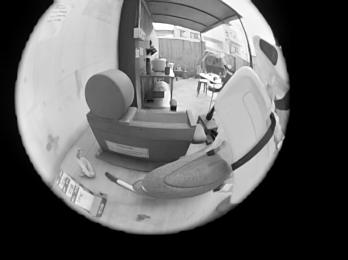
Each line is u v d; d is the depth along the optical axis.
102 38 0.470
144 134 0.210
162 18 2.397
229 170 0.053
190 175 0.055
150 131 0.205
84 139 0.319
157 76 1.411
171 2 1.162
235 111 0.068
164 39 4.923
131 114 0.233
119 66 0.781
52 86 0.176
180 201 0.097
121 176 0.198
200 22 1.891
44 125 0.105
